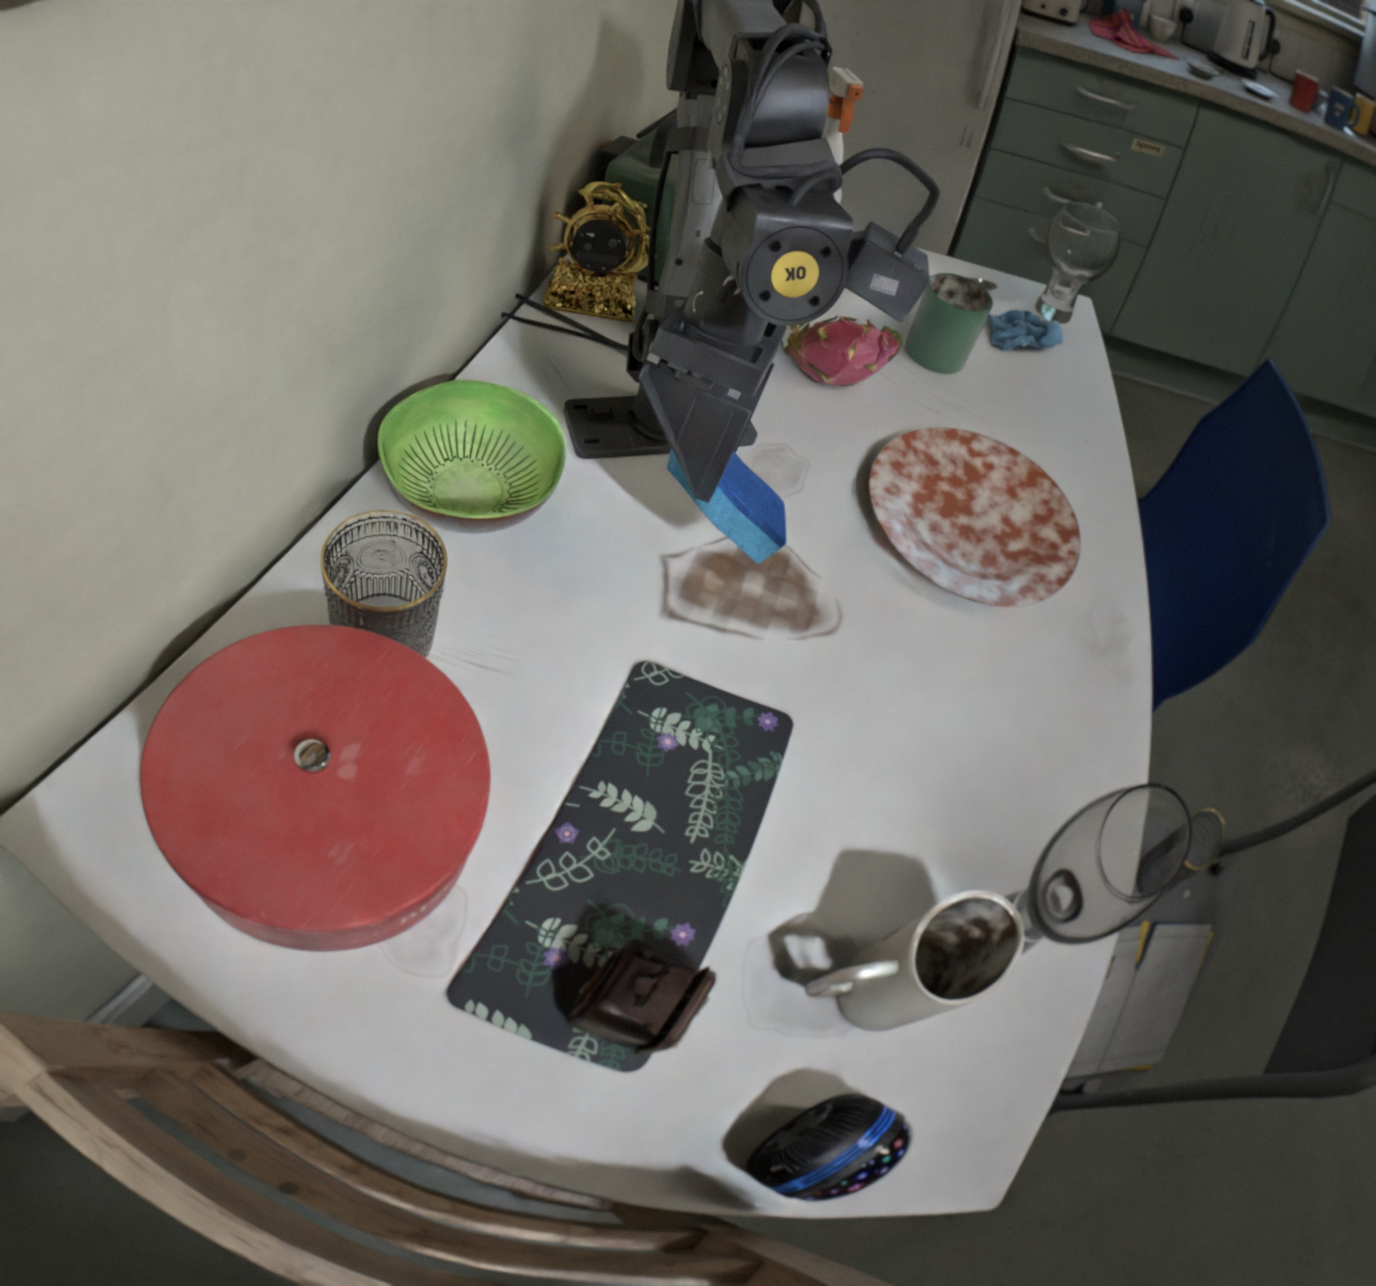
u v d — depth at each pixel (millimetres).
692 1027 259
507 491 660
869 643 501
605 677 503
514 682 503
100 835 380
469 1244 99
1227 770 610
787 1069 213
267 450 576
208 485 523
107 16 363
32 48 332
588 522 641
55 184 361
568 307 923
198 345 480
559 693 493
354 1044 267
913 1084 162
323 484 665
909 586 544
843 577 564
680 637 530
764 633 525
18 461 375
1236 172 1349
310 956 320
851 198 1981
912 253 435
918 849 337
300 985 302
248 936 330
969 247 1867
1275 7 1485
